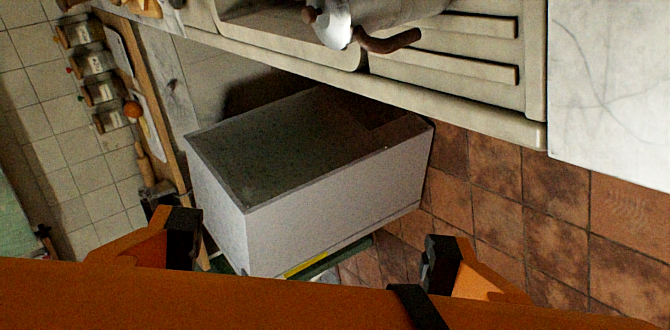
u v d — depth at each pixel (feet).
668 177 1.824
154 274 0.492
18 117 8.148
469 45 2.360
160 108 7.795
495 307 0.520
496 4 2.169
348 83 3.187
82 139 8.662
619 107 1.866
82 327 0.430
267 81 8.558
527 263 6.999
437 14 2.422
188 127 8.081
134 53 7.314
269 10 4.513
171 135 7.980
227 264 10.219
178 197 8.115
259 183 6.568
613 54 1.817
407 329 0.475
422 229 8.682
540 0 1.960
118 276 0.483
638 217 5.481
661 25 1.672
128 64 7.431
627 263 5.787
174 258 0.622
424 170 7.905
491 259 7.547
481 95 2.408
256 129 7.257
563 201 6.149
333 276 12.425
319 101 7.732
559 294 6.748
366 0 2.075
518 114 2.260
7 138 8.180
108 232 9.263
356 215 7.546
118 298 0.460
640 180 1.905
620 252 5.803
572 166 5.875
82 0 6.840
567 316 0.525
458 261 0.635
